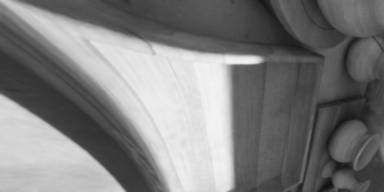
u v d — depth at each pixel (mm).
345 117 487
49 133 196
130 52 183
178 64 199
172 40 169
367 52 361
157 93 200
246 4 222
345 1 179
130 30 156
